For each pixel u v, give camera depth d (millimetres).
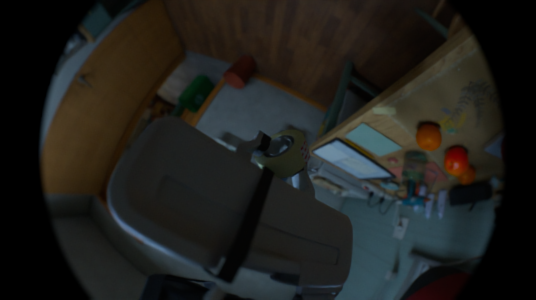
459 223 279
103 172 1001
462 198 232
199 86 1859
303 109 1431
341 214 133
